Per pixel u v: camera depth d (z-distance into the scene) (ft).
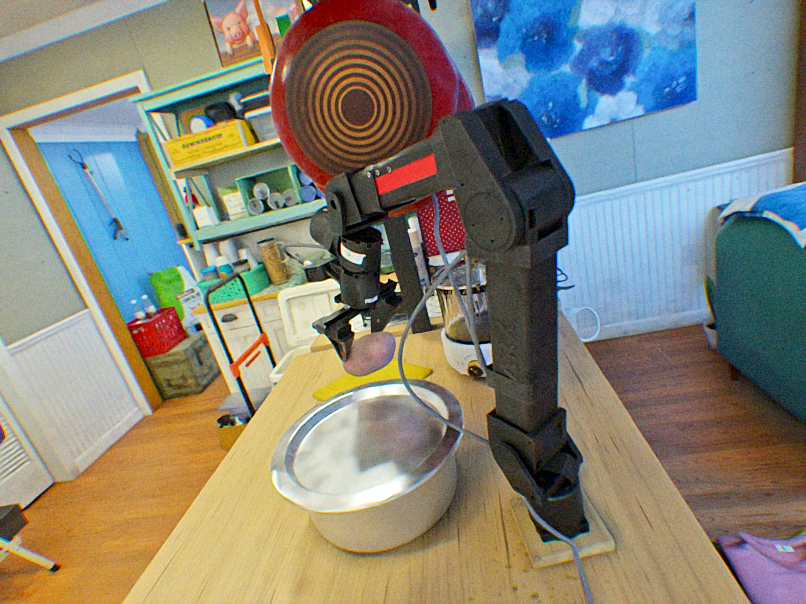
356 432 2.030
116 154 11.748
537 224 1.154
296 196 7.859
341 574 1.727
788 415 5.732
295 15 7.129
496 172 1.110
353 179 1.680
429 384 2.182
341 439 2.008
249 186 7.687
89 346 9.639
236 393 8.507
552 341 1.389
